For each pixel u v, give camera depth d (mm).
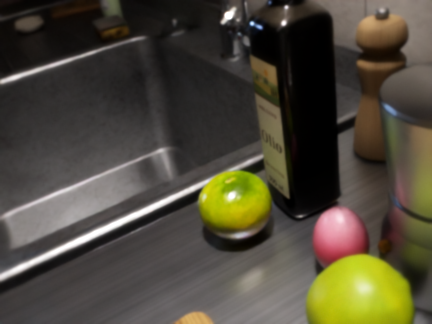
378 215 450
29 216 1040
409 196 317
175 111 1114
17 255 485
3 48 1188
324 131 422
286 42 367
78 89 1039
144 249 461
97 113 1079
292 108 396
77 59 1015
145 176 1103
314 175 439
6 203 1051
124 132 1129
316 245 379
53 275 450
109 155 1131
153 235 477
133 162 1164
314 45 378
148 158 1170
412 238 333
